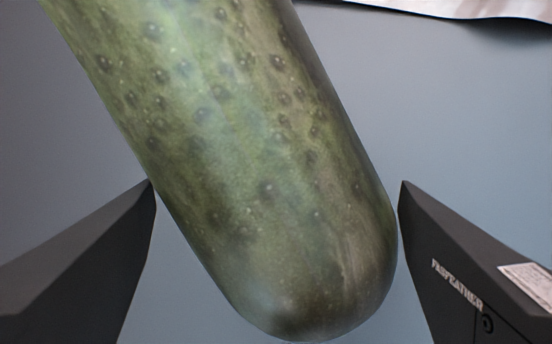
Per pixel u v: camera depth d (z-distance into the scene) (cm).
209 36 9.3
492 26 24.7
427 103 24.6
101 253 9.5
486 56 24.5
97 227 9.8
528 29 24.4
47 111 27.2
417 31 25.1
